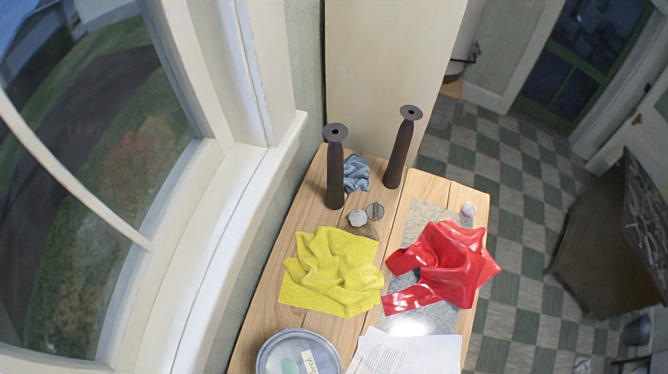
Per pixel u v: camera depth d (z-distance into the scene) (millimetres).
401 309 717
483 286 1658
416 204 851
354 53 644
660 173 1515
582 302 1616
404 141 675
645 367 1161
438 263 773
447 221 827
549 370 1422
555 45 1548
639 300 985
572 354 1457
